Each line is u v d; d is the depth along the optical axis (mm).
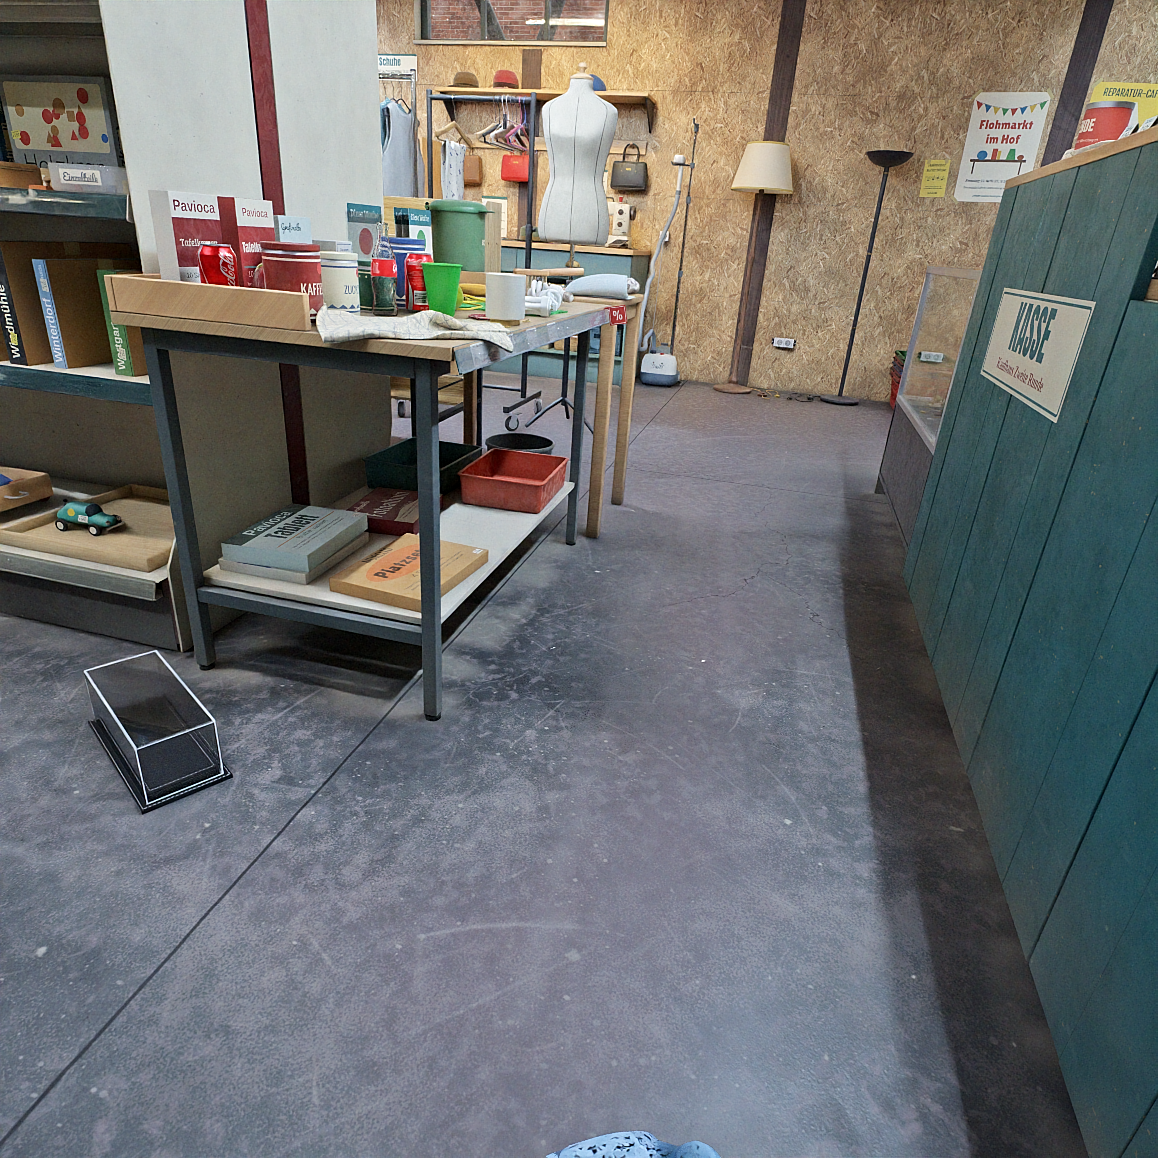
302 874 1156
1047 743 1128
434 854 1210
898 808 1384
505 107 5293
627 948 1072
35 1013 932
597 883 1177
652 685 1717
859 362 5320
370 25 2001
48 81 1696
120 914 1070
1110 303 1171
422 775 1383
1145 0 4223
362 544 1798
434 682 1498
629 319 2604
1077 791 1011
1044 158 4605
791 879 1211
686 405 4777
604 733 1537
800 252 5154
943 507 2010
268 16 1639
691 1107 880
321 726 1498
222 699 1560
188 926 1059
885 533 2778
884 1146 854
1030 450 1415
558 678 1718
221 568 1626
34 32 1703
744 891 1182
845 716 1651
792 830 1314
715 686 1730
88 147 1731
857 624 2071
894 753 1539
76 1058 886
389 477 2153
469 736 1499
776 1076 919
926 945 1110
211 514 1723
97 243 1750
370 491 2171
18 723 1446
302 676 1658
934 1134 870
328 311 1435
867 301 5161
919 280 5032
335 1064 899
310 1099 861
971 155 4698
